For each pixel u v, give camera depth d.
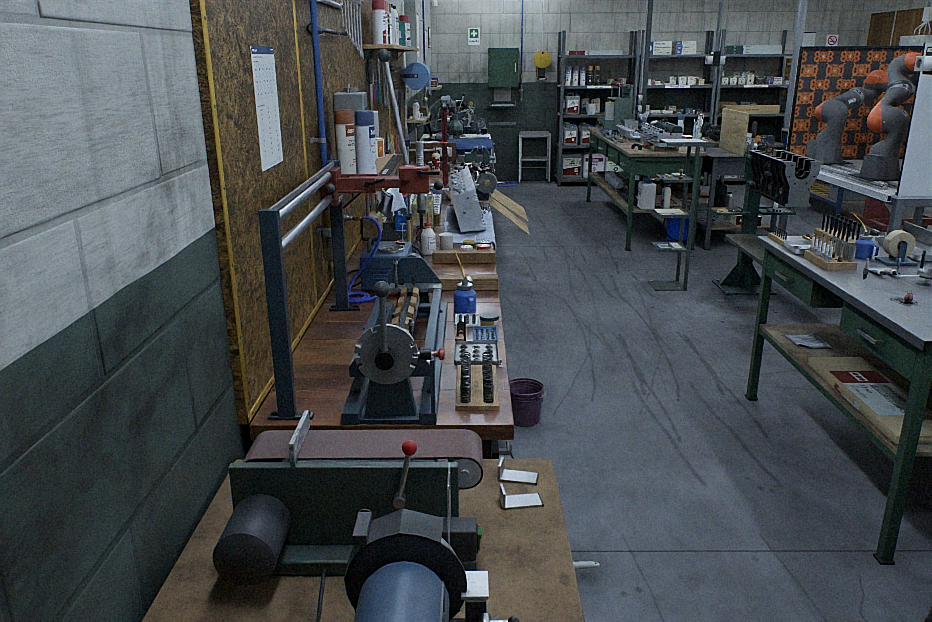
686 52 9.575
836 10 9.809
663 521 2.823
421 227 2.333
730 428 3.522
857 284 2.838
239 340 1.652
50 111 0.956
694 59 10.020
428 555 1.023
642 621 2.325
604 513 2.875
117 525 1.131
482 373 1.961
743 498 2.966
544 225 7.772
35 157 0.923
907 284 2.832
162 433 1.297
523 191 9.736
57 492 0.968
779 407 3.728
